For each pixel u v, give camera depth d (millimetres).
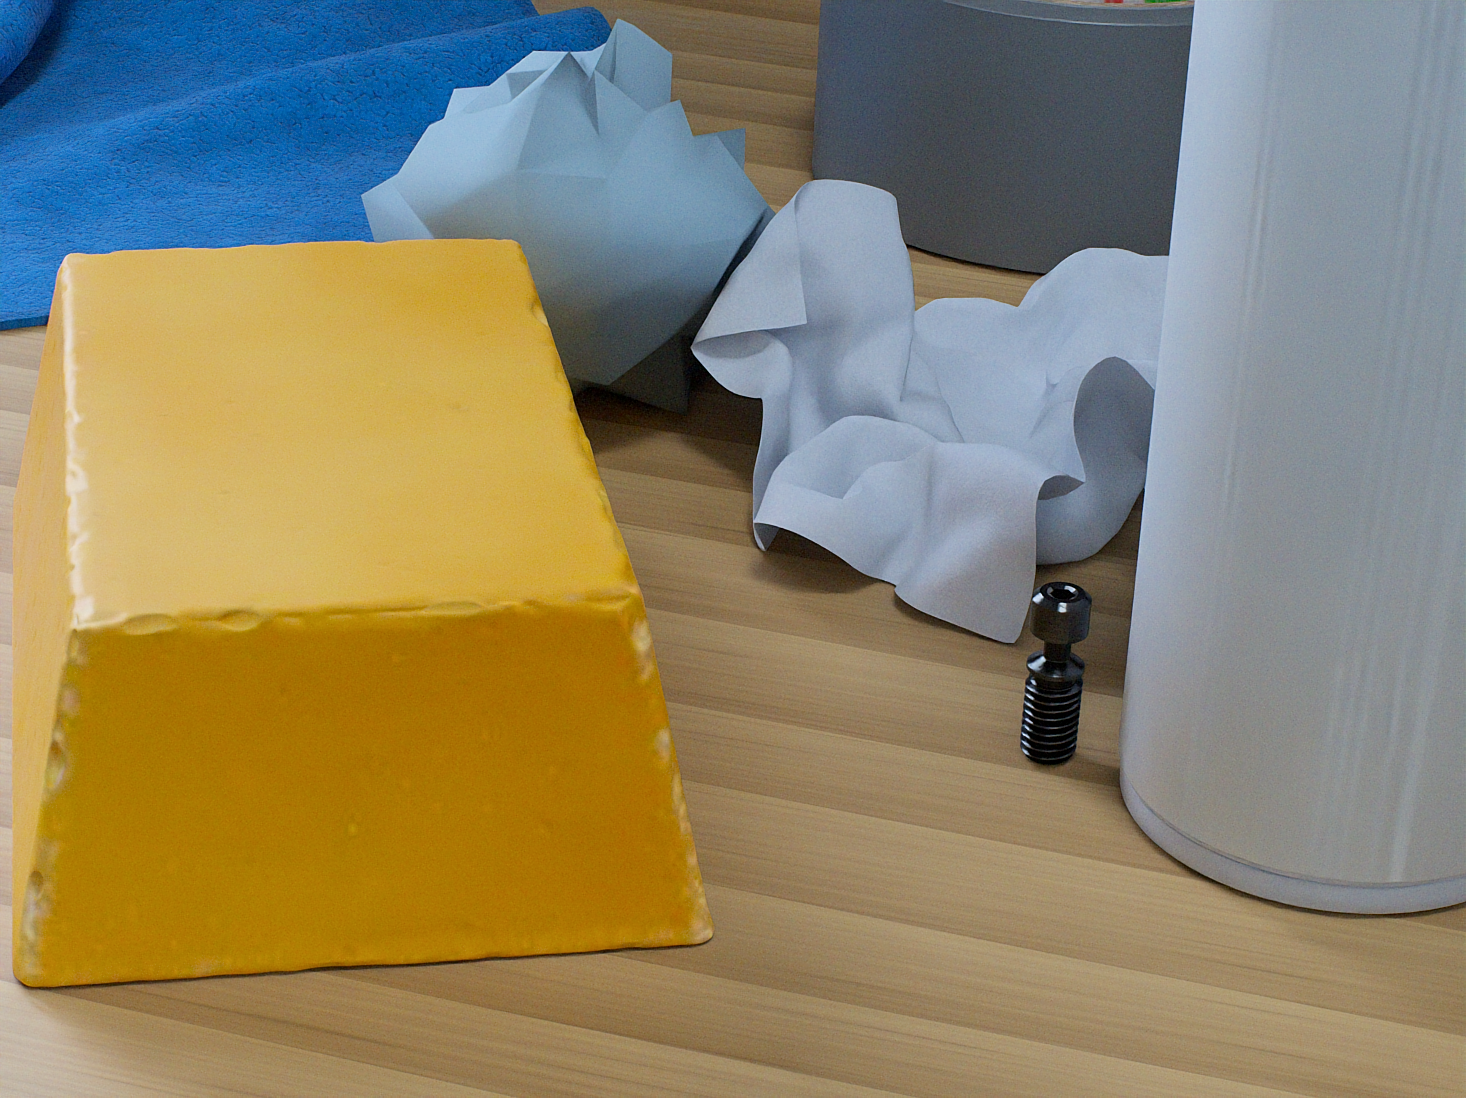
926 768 473
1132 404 514
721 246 541
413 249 512
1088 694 493
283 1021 413
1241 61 405
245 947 420
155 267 503
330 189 653
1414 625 422
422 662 414
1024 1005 423
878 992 424
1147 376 556
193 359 474
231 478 441
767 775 470
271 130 667
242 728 412
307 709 413
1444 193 396
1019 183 625
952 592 506
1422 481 413
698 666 496
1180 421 431
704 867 448
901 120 633
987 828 459
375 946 423
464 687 416
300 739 414
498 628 415
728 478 552
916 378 559
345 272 503
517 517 434
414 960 424
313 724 414
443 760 418
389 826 419
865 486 518
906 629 509
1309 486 417
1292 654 428
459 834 421
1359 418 411
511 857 423
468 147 553
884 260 554
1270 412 417
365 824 418
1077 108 617
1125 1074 410
